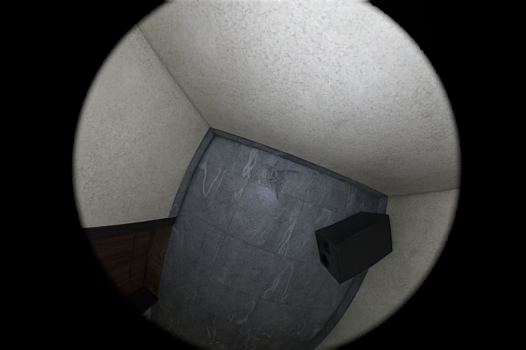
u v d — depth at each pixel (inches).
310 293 21.35
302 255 24.72
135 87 8.80
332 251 17.45
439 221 8.28
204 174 30.22
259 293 21.76
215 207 28.00
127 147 11.00
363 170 19.83
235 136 29.45
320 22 4.16
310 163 27.47
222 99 16.79
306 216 27.36
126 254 15.06
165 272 21.98
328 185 29.27
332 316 17.70
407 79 4.15
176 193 25.56
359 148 14.86
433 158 7.25
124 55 5.14
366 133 11.66
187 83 14.59
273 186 29.38
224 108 19.21
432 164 7.93
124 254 14.45
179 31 6.07
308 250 25.03
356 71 6.28
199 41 7.42
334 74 7.52
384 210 24.01
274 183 29.57
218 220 27.16
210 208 27.92
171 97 15.42
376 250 15.45
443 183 8.21
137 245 19.06
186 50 8.53
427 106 4.34
